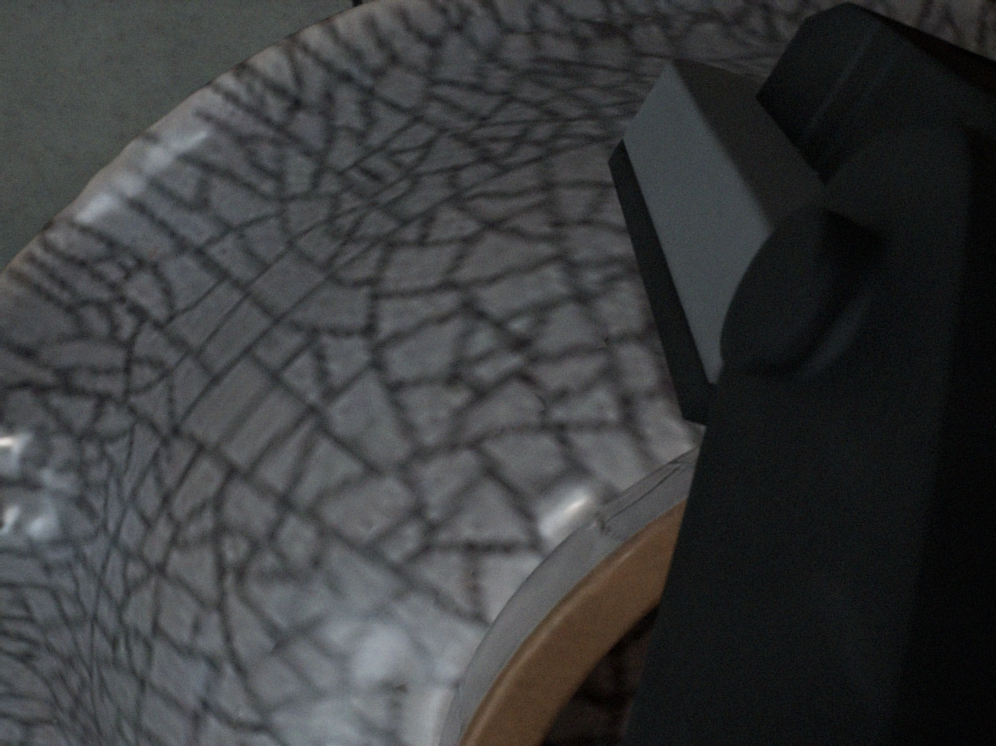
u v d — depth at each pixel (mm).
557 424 82
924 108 54
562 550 78
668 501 71
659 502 72
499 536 81
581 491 80
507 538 80
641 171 70
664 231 62
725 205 55
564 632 69
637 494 76
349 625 84
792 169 60
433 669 81
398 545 83
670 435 80
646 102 76
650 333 83
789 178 58
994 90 52
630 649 81
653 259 61
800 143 66
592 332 84
